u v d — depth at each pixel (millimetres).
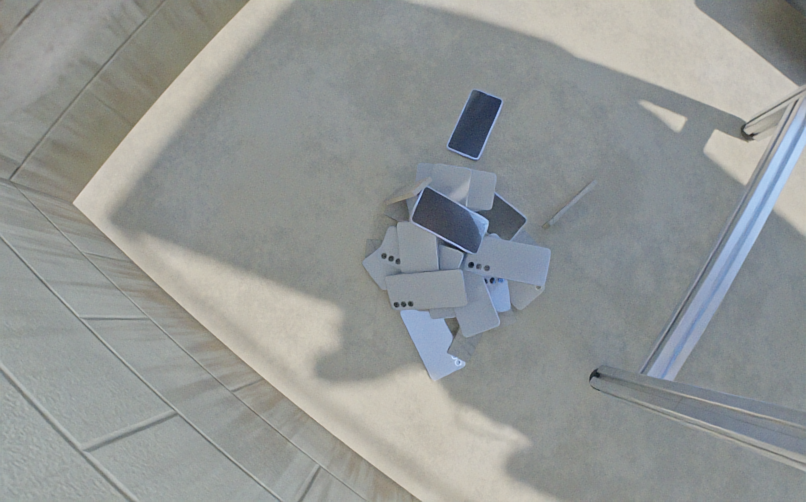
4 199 742
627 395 780
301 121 1060
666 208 1034
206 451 555
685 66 1082
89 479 368
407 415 976
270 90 1070
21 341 460
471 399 981
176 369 703
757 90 1075
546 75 1075
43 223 791
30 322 503
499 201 972
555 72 1077
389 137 1054
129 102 995
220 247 1022
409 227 937
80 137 934
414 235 939
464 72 1075
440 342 988
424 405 979
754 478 952
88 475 371
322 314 1004
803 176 1046
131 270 952
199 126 1060
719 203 1036
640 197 1037
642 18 1099
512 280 941
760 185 811
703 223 1029
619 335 997
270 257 1019
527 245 947
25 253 639
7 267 565
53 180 941
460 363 981
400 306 990
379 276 1001
